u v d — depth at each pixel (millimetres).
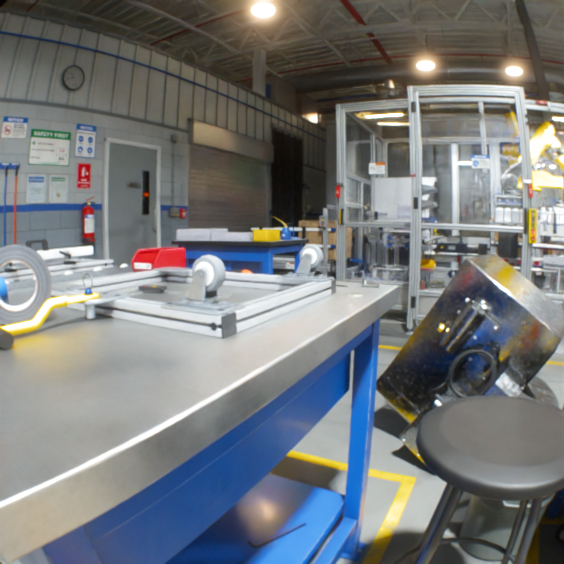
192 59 9866
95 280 836
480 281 1384
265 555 800
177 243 2993
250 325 561
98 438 245
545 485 410
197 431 310
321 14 7240
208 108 5994
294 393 564
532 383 1922
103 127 4235
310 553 816
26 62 3039
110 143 4324
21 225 3423
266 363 416
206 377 373
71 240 4033
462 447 534
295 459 1613
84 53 3744
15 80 2988
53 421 258
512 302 1305
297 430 702
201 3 6639
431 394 1557
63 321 573
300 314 650
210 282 529
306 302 724
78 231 4110
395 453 1630
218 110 6186
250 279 920
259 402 398
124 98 4477
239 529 897
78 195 4057
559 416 575
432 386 1551
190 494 436
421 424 641
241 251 2781
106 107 4249
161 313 554
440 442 562
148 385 347
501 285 1349
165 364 405
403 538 1078
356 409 960
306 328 561
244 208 7198
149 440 261
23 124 3227
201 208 6125
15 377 331
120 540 327
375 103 3789
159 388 342
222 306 528
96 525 250
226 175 6661
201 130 5720
